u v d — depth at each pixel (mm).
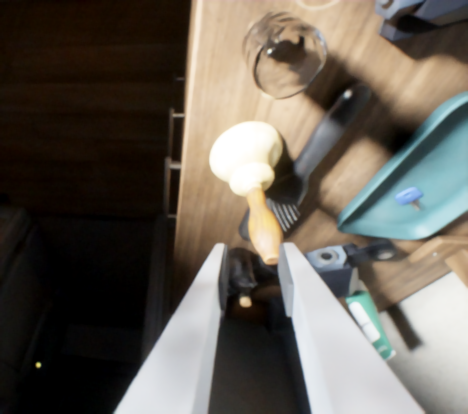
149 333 1105
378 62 223
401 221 353
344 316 67
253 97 256
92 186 1485
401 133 267
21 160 1397
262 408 917
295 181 305
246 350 1049
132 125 1173
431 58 218
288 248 106
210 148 303
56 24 914
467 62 217
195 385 56
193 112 273
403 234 355
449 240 360
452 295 445
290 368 984
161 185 1424
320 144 267
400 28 190
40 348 2668
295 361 951
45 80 1063
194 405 54
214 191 352
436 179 299
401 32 191
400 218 349
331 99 249
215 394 951
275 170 317
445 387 447
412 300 516
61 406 3301
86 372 3621
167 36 905
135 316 2964
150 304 1192
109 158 1324
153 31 899
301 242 414
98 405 3352
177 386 57
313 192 336
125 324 3207
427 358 480
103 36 925
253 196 247
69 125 1208
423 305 493
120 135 1218
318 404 57
